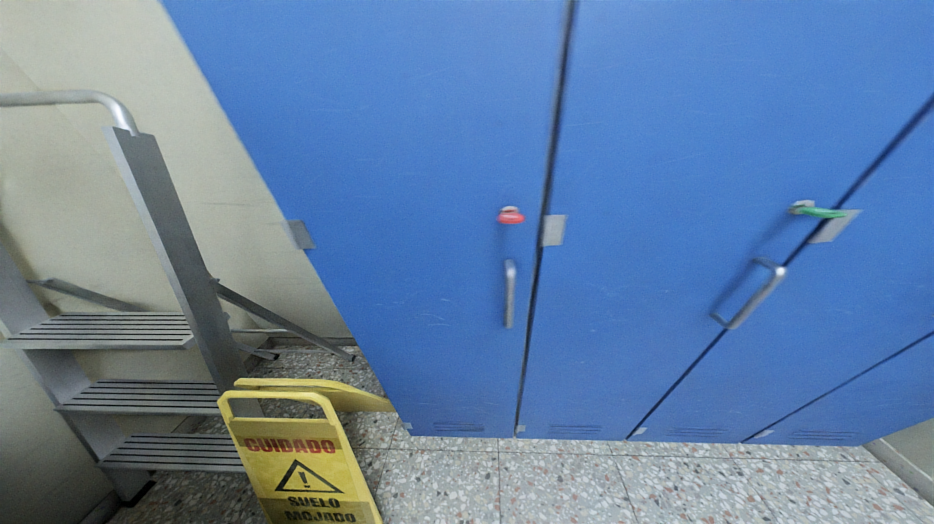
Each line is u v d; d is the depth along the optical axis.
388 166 0.278
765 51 0.209
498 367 0.530
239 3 0.202
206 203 0.803
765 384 0.538
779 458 0.796
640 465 0.792
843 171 0.266
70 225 0.665
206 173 0.742
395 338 0.477
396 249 0.348
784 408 0.603
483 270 0.366
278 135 0.262
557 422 0.698
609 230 0.319
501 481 0.767
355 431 0.907
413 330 0.460
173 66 0.586
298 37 0.213
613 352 0.483
